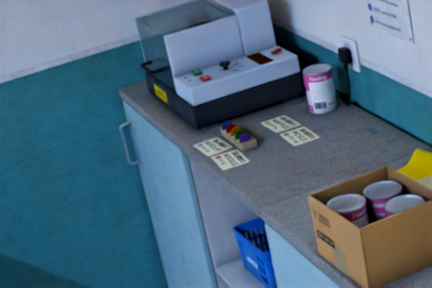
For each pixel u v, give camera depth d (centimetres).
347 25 286.2
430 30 245.7
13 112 339.8
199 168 301.9
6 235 350.5
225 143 287.4
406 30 255.7
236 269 308.7
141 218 365.6
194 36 305.7
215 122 300.0
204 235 309.7
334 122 286.0
